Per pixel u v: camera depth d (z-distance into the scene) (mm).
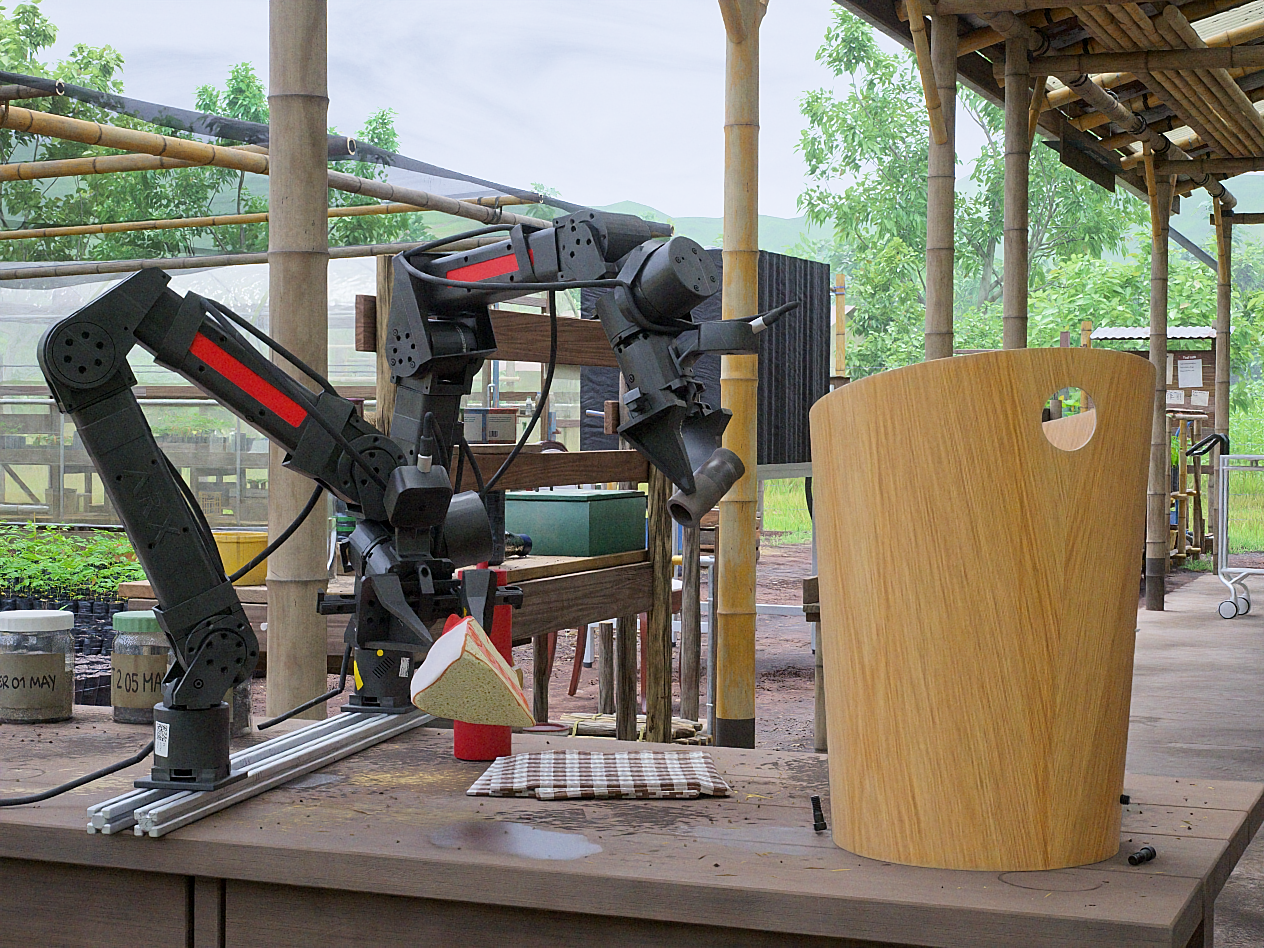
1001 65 9171
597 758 1997
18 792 1861
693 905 1521
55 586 11758
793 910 1494
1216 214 15449
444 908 1640
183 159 8317
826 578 1638
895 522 1567
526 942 1616
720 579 5825
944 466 1546
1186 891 1503
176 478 1826
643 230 2031
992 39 9439
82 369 1726
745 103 5773
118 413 1740
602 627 6396
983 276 36456
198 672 1755
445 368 2173
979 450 1539
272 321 3651
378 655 2222
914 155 36166
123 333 1724
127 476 1744
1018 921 1437
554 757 2001
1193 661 10216
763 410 9560
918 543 1559
